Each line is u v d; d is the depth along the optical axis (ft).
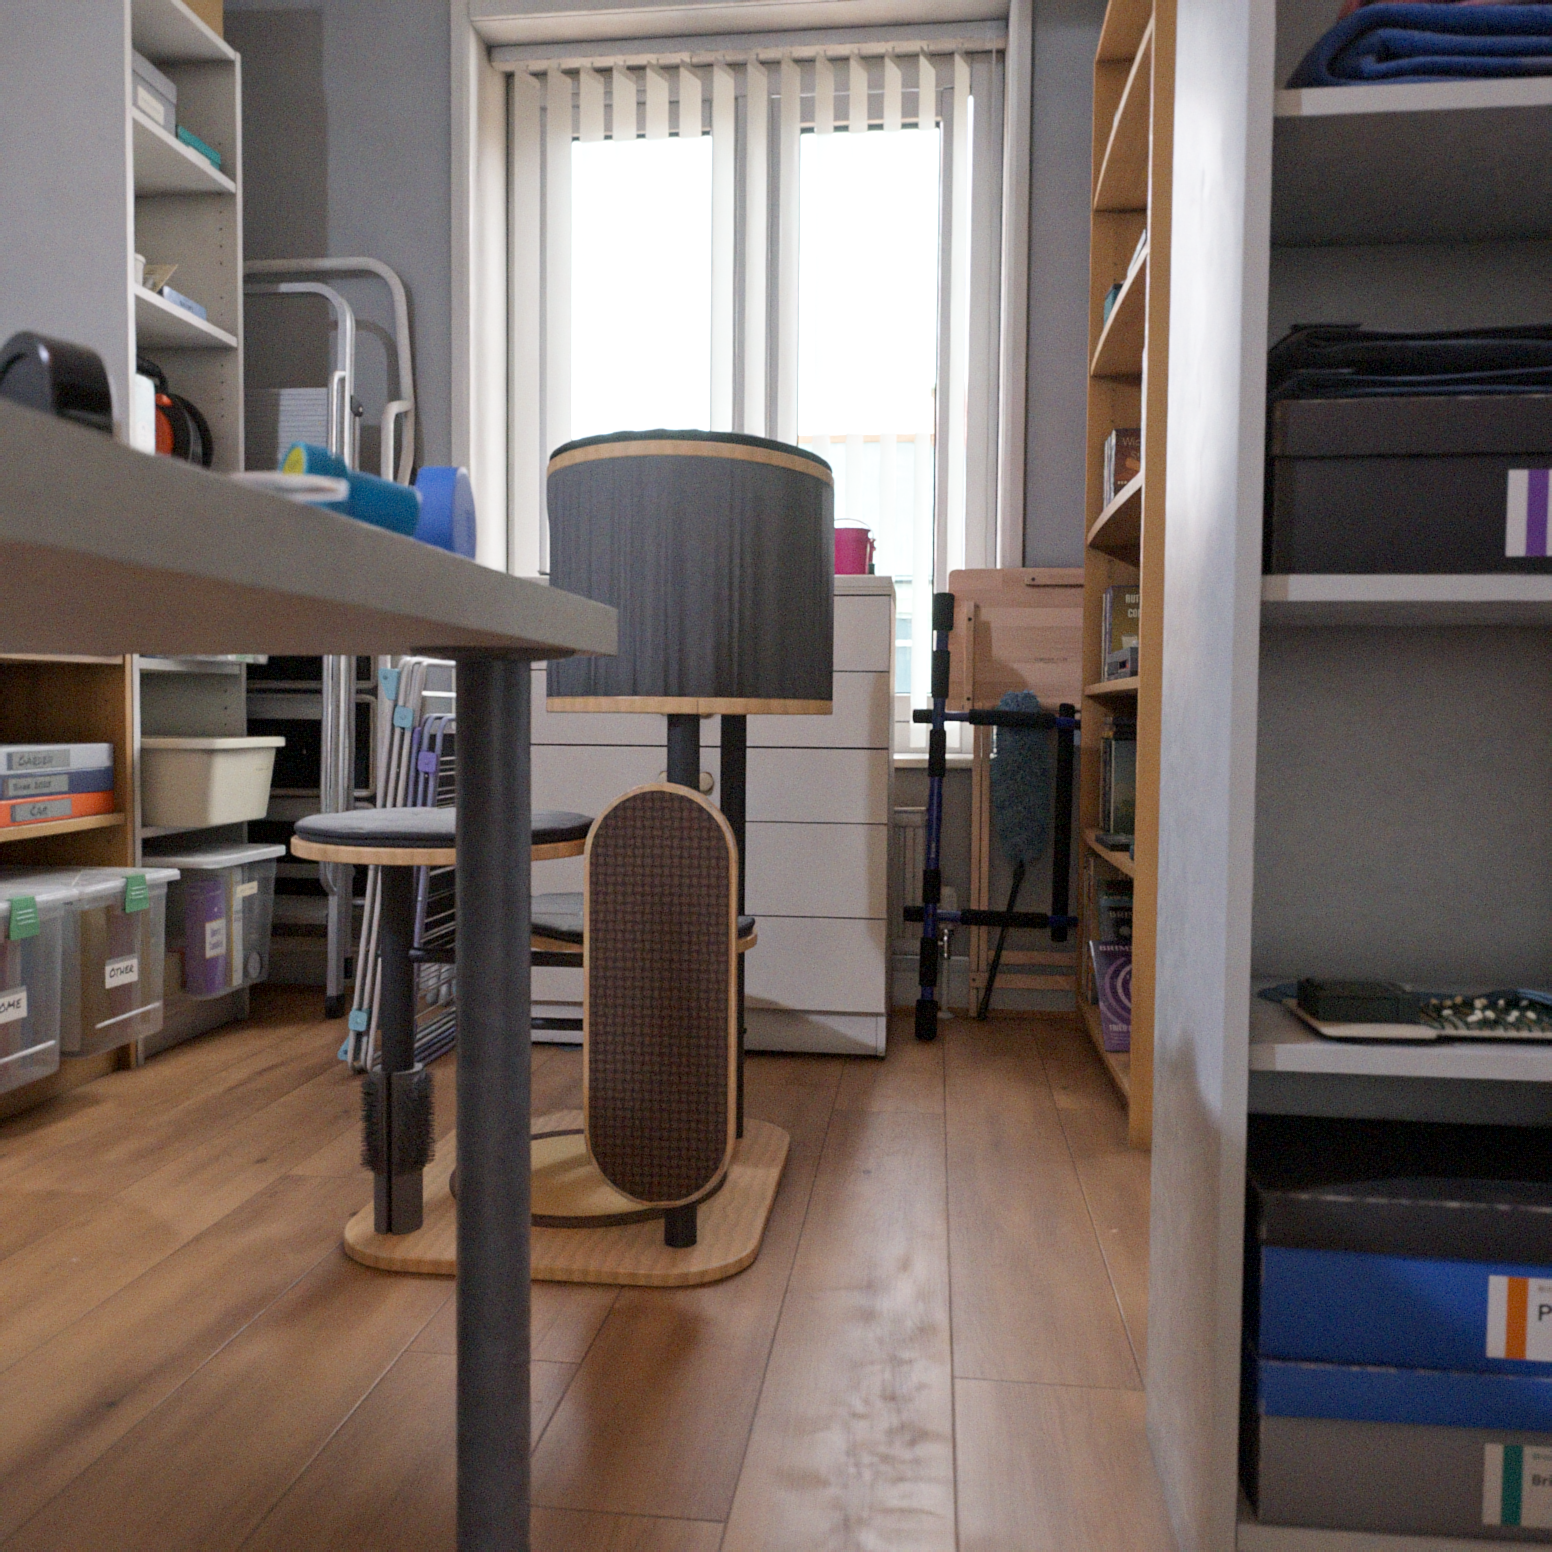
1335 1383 3.063
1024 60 9.319
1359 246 3.783
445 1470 3.784
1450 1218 3.021
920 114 9.773
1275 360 3.213
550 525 5.450
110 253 7.831
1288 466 3.009
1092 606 9.072
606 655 3.105
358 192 9.992
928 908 8.918
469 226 9.871
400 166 9.944
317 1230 5.524
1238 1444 3.294
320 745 9.866
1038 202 9.401
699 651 5.072
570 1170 6.052
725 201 10.121
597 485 5.124
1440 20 2.996
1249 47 2.943
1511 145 3.113
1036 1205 5.883
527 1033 2.911
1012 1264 5.246
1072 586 9.393
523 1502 2.945
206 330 8.688
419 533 2.611
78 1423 4.015
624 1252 5.181
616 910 5.050
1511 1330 3.021
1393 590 2.989
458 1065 2.888
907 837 9.459
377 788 9.579
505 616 2.320
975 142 10.230
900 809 9.462
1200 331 3.426
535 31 9.960
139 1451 3.866
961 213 9.907
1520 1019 3.134
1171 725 3.760
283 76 10.021
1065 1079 7.940
